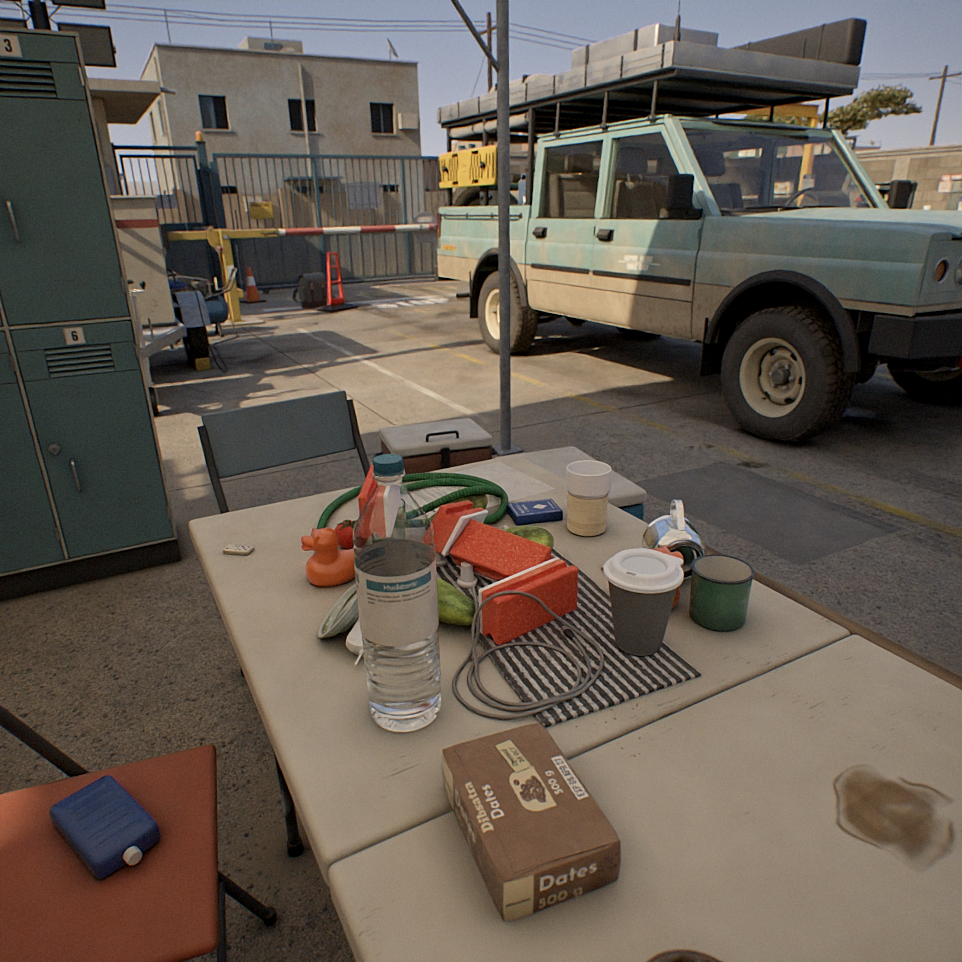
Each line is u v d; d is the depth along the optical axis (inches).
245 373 240.73
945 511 124.34
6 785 68.94
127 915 35.89
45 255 90.59
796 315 150.02
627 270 192.54
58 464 98.86
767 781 29.00
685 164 171.94
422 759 30.54
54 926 35.42
